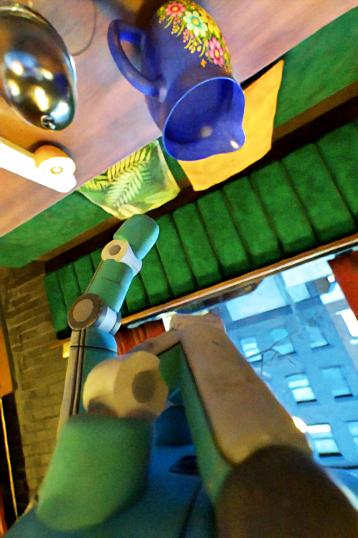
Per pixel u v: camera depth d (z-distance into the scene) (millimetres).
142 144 364
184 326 68
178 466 56
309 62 642
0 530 1381
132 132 335
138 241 107
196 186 984
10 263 1218
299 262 1016
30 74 185
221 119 256
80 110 279
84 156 348
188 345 57
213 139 264
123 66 176
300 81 692
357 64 712
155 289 1157
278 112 787
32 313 1608
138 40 207
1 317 1328
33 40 184
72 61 225
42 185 378
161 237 1163
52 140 305
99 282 95
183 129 281
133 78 179
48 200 420
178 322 68
